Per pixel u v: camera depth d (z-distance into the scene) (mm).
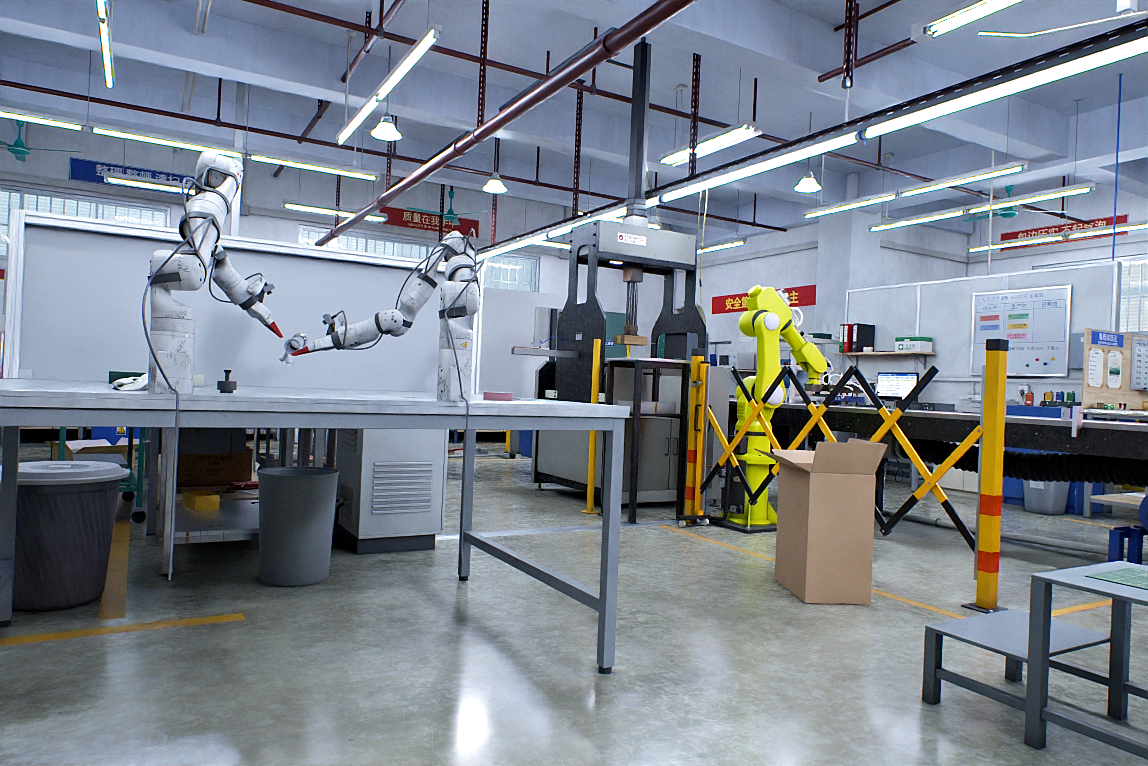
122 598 2873
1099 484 6316
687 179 5676
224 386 1956
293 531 3116
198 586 3076
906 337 7790
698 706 2117
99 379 2681
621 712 2057
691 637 2703
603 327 5503
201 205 1871
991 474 3209
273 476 3103
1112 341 6201
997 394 3200
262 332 2947
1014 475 4724
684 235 6036
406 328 2428
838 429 5123
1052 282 6786
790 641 2705
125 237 2712
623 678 2297
